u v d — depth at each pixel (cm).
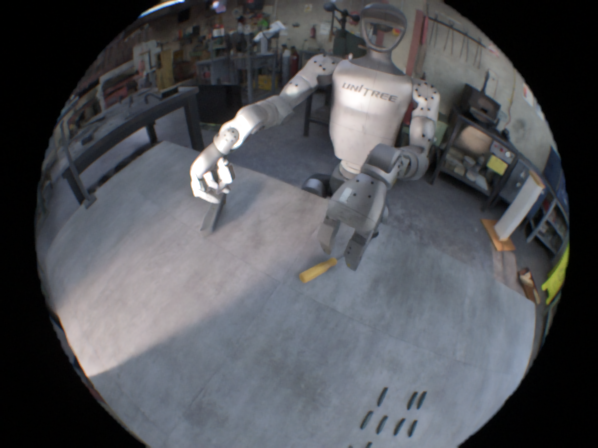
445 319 37.8
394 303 40.4
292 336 35.6
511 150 129.9
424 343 34.7
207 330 34.6
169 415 22.7
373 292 41.9
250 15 320.2
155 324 33.5
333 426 25.3
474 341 33.8
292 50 329.3
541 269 139.4
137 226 48.1
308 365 32.3
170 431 20.4
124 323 32.0
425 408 26.0
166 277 40.3
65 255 38.1
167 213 51.6
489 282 43.5
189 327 34.4
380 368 32.0
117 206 52.2
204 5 311.7
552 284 104.9
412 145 46.9
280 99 48.6
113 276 38.1
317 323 37.4
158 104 109.3
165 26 340.7
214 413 25.1
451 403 25.5
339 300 40.5
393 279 43.9
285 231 50.5
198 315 36.2
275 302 39.5
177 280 40.2
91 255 40.3
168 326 33.8
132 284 37.9
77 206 154.9
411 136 46.8
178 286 39.4
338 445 22.7
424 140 44.6
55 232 128.1
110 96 261.9
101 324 30.3
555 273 102.3
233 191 58.2
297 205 56.1
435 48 147.1
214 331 34.7
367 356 33.5
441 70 162.5
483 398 23.9
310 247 48.1
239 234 49.0
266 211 54.1
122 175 62.2
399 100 44.0
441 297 41.2
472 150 202.6
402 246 49.8
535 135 126.4
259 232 49.8
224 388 28.3
